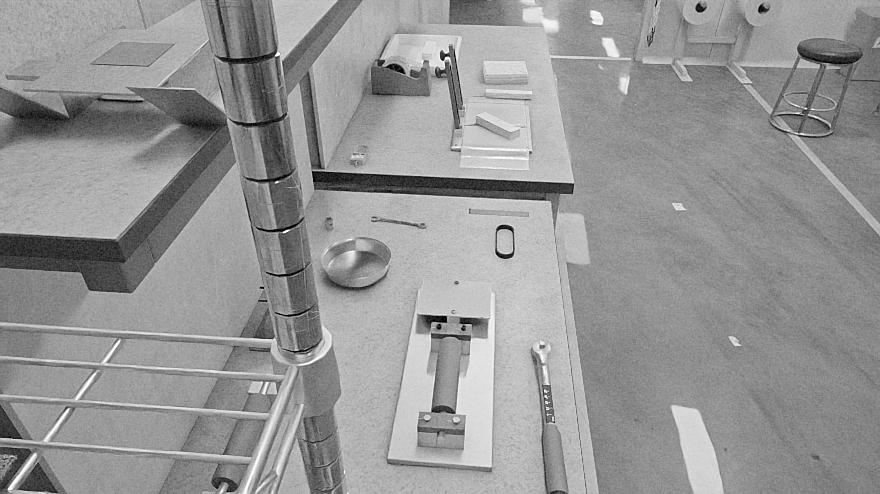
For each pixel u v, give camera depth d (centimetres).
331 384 32.8
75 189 49.2
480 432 93.8
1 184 49.8
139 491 81.3
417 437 90.4
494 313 116.4
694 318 227.0
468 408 97.6
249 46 21.6
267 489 28.2
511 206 151.0
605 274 248.8
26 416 60.0
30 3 71.4
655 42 460.0
